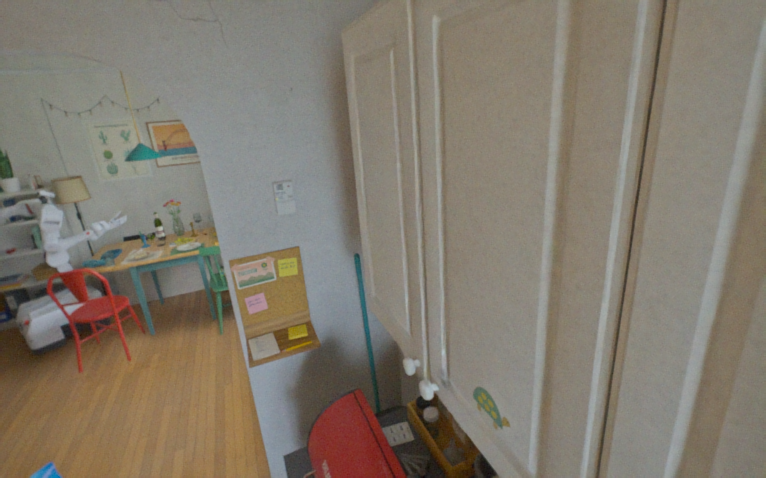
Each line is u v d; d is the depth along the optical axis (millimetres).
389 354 1931
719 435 280
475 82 465
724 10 232
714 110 246
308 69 1419
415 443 1167
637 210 311
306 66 1413
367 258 1029
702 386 291
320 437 1080
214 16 1258
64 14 1111
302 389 1778
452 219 576
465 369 627
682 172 270
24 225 3871
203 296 4227
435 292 678
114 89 3885
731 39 231
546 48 358
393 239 821
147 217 4308
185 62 1260
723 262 261
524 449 513
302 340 1548
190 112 1303
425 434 1138
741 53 228
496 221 477
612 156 317
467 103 488
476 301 556
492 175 468
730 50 232
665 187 282
